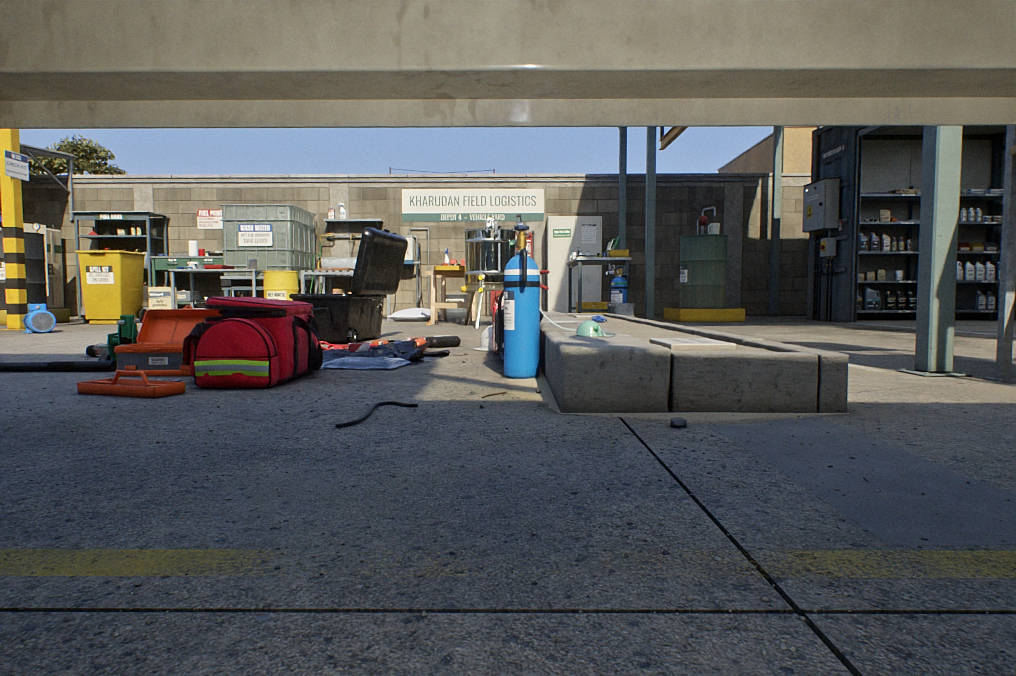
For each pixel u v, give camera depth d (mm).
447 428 1584
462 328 6401
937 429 1565
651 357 1777
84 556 809
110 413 1793
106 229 9827
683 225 10167
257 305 2323
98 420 1692
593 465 1238
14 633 624
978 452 1336
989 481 1128
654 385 1781
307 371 2626
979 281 8091
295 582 734
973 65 387
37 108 446
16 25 389
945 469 1205
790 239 10162
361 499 1033
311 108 444
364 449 1369
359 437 1485
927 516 950
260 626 637
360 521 933
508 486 1102
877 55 386
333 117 445
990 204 8436
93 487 1100
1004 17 385
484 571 763
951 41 385
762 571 771
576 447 1385
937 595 700
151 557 805
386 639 612
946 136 2561
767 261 10191
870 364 3031
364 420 1687
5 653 589
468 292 6668
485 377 2570
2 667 567
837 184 7781
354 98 441
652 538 866
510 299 2498
